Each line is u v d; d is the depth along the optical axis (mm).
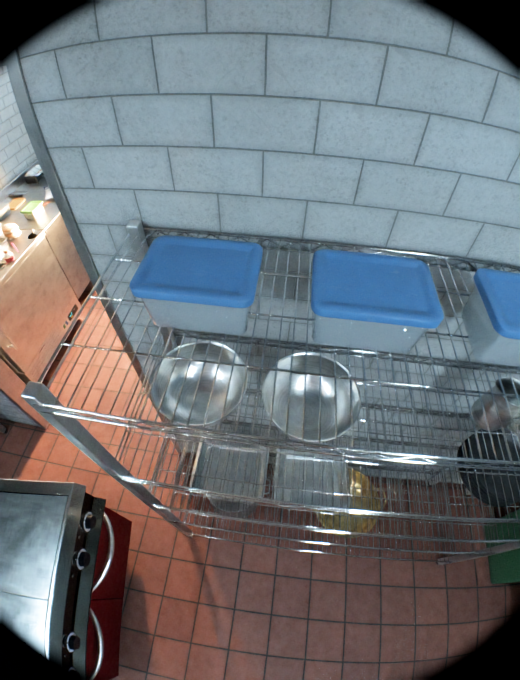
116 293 1022
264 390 869
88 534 1240
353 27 450
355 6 424
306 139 605
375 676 1400
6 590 912
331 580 1714
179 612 1606
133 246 825
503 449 1118
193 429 488
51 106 594
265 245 811
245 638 1538
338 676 1414
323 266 564
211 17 462
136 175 705
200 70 531
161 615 1593
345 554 1631
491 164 579
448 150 577
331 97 541
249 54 503
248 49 497
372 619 1586
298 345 1108
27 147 2774
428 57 463
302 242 782
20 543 1015
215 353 972
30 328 2173
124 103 585
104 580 1349
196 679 1404
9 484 1137
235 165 664
